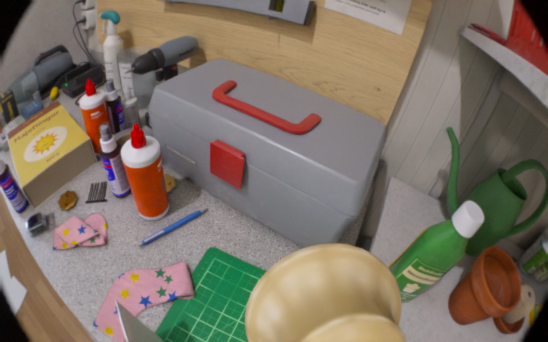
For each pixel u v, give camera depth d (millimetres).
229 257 410
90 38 814
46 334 748
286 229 439
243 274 393
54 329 793
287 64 529
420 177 561
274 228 456
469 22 325
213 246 422
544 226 414
